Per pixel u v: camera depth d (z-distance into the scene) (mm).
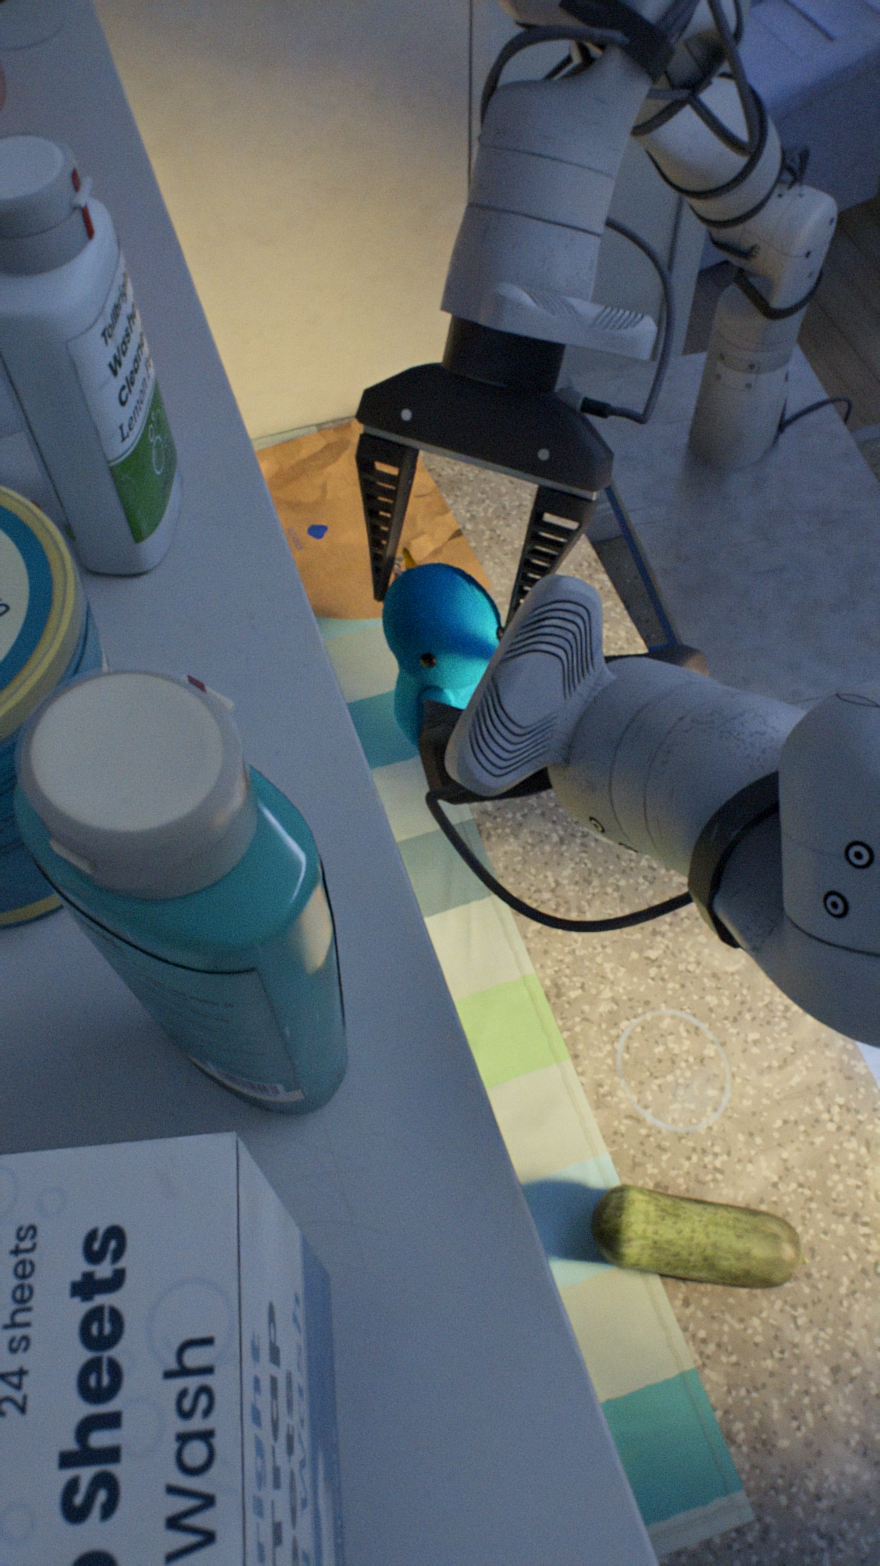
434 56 971
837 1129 874
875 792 300
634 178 1706
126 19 872
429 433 629
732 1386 788
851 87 2414
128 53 892
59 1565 172
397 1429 330
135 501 455
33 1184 200
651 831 411
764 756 384
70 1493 177
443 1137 371
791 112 2410
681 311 1931
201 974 256
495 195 563
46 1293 191
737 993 929
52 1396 184
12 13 721
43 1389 184
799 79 2375
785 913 347
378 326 1178
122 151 644
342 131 999
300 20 913
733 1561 737
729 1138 871
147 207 618
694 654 544
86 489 443
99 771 231
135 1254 194
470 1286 349
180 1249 195
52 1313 190
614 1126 877
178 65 911
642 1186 855
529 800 1019
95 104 668
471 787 453
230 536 500
